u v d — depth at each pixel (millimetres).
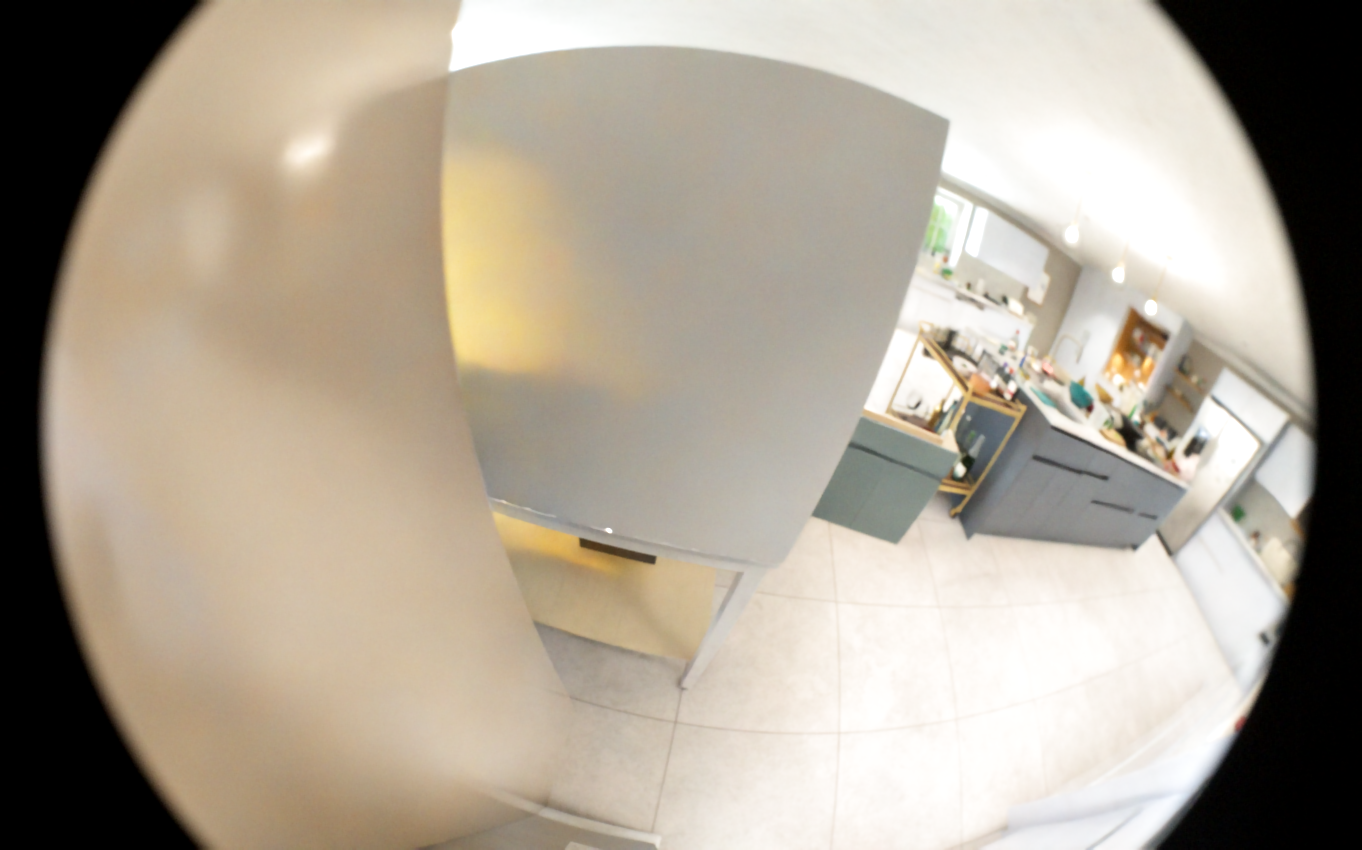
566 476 542
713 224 321
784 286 344
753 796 812
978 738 862
